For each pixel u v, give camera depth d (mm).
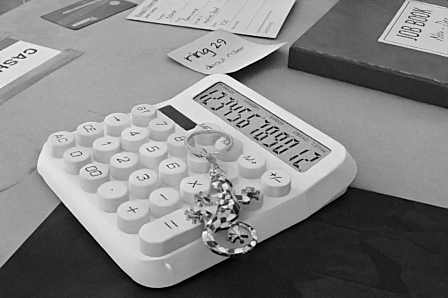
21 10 646
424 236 368
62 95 498
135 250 331
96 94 500
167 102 458
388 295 328
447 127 473
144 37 593
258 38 597
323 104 496
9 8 2412
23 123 462
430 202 396
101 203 356
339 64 522
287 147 404
